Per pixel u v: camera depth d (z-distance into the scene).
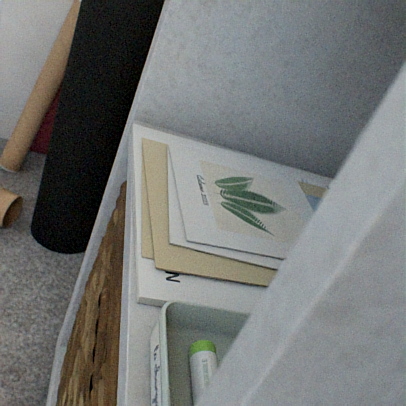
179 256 0.308
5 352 0.663
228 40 0.427
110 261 0.423
